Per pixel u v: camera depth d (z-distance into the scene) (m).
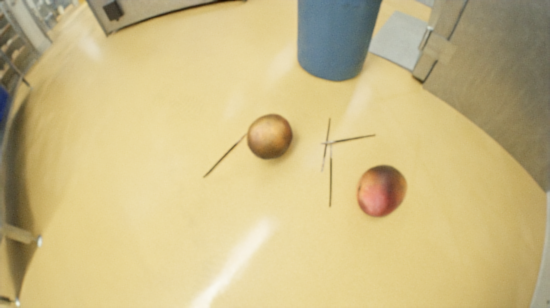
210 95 0.722
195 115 0.682
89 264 0.434
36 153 0.679
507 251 0.358
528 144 0.418
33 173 0.615
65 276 0.397
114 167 0.603
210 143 0.623
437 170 0.533
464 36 0.425
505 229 0.397
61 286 0.374
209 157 0.600
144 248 0.473
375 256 0.441
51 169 0.618
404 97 0.675
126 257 0.457
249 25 0.956
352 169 0.557
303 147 0.599
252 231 0.494
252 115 0.665
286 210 0.515
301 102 0.679
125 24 1.134
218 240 0.485
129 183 0.571
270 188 0.546
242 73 0.768
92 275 0.417
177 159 0.603
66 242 0.462
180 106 0.709
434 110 0.643
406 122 0.622
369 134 0.607
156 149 0.626
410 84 0.708
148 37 1.032
